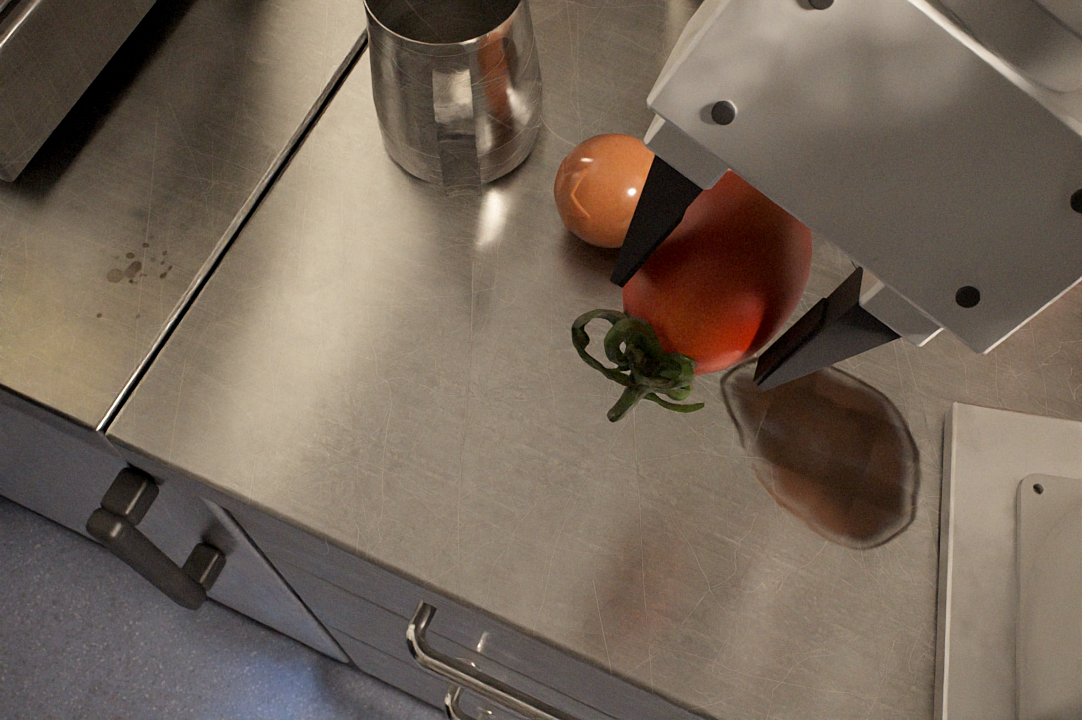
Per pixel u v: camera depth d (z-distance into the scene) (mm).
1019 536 523
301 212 629
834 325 332
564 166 584
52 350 594
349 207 630
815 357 342
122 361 591
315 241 621
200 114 660
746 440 567
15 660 1416
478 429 572
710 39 273
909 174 279
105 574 1463
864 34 262
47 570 1466
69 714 1387
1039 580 499
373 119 656
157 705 1390
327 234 623
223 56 678
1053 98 262
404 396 580
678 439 568
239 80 670
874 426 569
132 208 632
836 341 335
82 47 631
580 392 580
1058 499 529
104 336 597
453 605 543
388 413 576
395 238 621
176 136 653
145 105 663
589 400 578
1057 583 477
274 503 556
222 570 1018
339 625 1001
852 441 565
